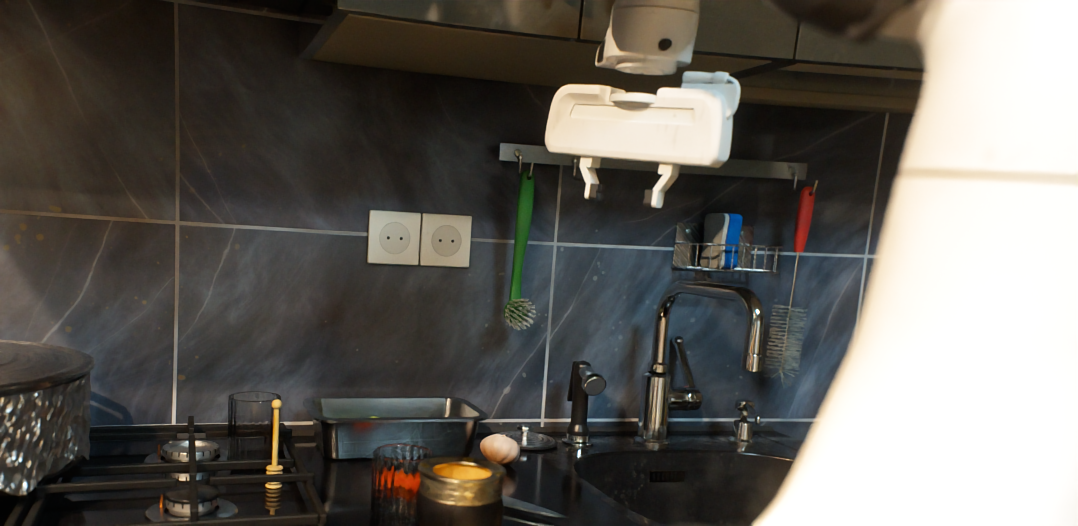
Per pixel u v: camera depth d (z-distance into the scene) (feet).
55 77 4.014
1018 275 1.241
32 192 4.048
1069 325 1.227
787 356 5.015
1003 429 1.240
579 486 3.884
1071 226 1.213
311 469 3.913
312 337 4.483
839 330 5.371
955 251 1.289
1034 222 1.229
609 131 3.106
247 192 4.299
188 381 4.343
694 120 2.928
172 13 4.108
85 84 4.049
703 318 5.109
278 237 4.368
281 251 4.381
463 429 4.192
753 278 5.163
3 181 4.013
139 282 4.219
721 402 5.219
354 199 4.448
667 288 4.613
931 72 1.398
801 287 5.259
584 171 3.207
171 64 4.133
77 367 3.261
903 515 1.226
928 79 1.406
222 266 4.313
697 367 5.143
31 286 4.098
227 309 4.347
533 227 4.740
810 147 5.142
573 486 3.878
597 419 5.011
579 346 4.915
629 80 4.374
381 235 4.480
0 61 3.952
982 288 1.264
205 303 4.314
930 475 1.246
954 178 1.294
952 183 1.296
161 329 4.275
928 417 1.280
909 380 1.315
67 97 4.036
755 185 5.080
